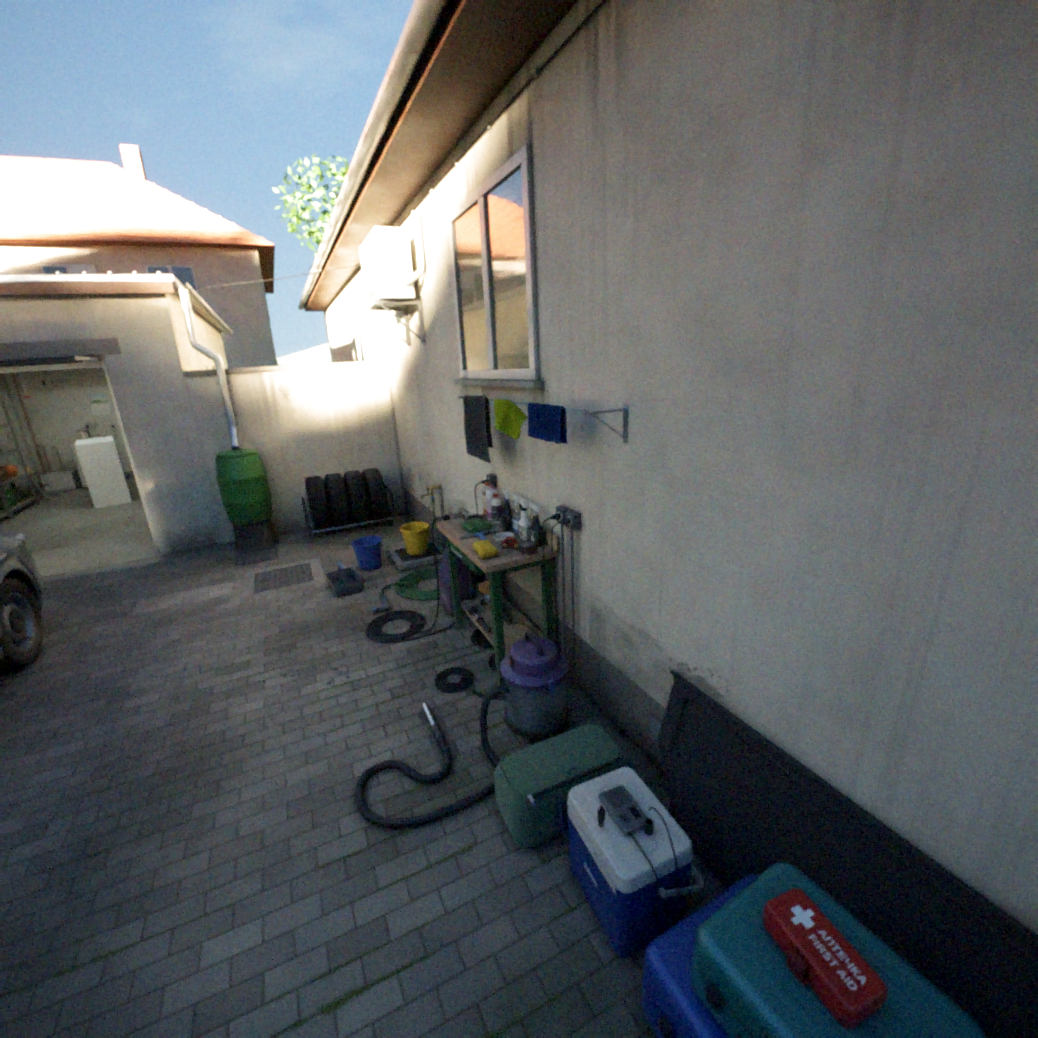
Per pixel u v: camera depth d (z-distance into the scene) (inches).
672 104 59.83
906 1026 37.55
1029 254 34.12
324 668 124.42
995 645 40.39
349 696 113.25
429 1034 53.75
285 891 70.14
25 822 81.97
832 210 45.77
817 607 55.09
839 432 49.33
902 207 40.64
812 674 57.16
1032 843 39.98
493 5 71.53
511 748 95.77
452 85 92.76
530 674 92.50
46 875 72.67
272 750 97.57
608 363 81.41
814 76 44.64
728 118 53.47
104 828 80.80
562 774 76.18
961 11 34.40
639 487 80.09
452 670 121.01
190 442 204.22
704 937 45.27
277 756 95.96
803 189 47.80
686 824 75.32
